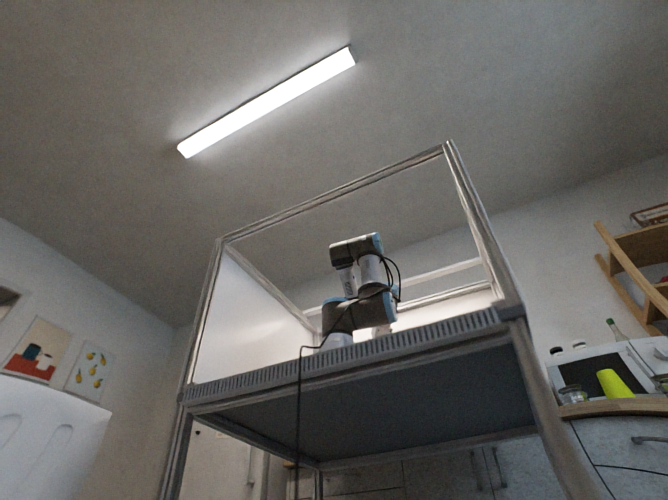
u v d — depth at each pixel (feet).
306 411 3.720
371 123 7.450
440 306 5.901
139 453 10.121
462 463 4.944
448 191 8.721
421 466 5.175
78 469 3.894
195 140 7.430
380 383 3.260
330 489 5.581
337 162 8.102
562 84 6.840
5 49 6.391
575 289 7.226
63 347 9.266
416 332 2.686
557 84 6.841
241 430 4.013
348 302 3.595
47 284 9.489
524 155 8.010
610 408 4.428
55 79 6.660
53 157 7.851
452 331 2.564
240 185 8.519
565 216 8.274
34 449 3.646
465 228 9.471
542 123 7.442
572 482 1.897
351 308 3.522
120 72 6.589
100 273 10.727
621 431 4.388
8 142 7.594
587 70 6.664
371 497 5.236
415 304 6.019
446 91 6.980
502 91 6.964
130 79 6.693
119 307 11.262
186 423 3.385
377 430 4.180
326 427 4.078
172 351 12.296
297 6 5.903
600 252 7.395
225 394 3.209
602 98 7.052
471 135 7.662
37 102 6.973
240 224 9.400
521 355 2.377
